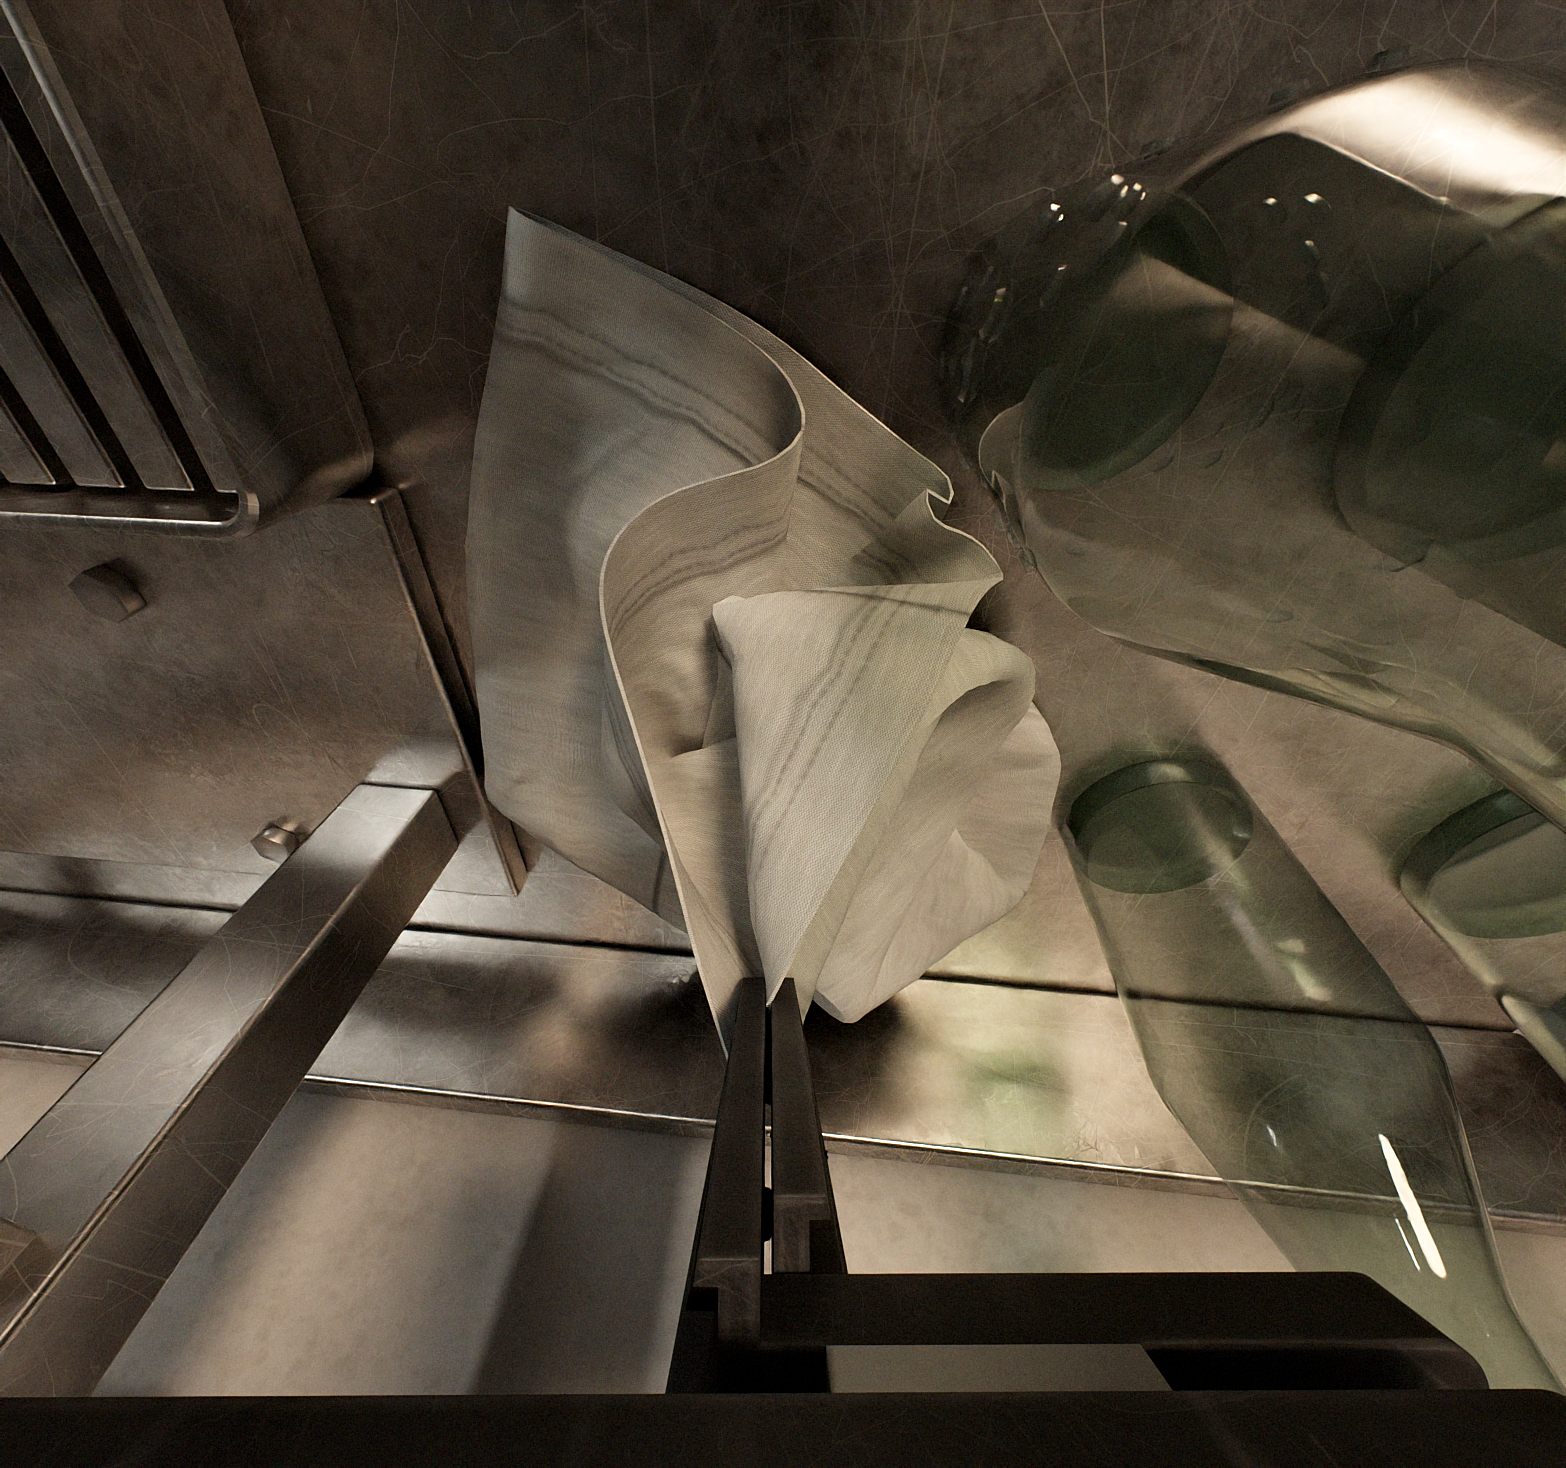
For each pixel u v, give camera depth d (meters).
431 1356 0.189
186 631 0.187
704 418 0.146
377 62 0.118
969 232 0.124
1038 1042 0.252
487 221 0.131
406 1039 0.249
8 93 0.104
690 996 0.266
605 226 0.129
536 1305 0.198
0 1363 0.105
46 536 0.172
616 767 0.148
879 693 0.125
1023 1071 0.243
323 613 0.179
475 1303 0.198
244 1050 0.148
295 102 0.122
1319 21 0.104
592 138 0.121
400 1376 0.185
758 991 0.114
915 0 0.107
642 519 0.137
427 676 0.189
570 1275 0.204
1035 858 0.208
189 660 0.194
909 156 0.118
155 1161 0.129
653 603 0.156
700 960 0.117
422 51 0.116
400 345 0.146
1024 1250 0.211
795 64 0.113
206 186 0.111
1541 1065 0.248
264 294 0.124
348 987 0.181
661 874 0.211
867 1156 0.228
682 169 0.123
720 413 0.145
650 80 0.116
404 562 0.170
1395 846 0.207
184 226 0.108
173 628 0.187
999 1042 0.252
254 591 0.176
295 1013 0.162
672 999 0.265
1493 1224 0.211
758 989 0.115
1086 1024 0.259
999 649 0.145
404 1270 0.205
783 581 0.166
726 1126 0.064
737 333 0.134
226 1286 0.201
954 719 0.166
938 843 0.184
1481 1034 0.258
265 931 0.170
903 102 0.114
